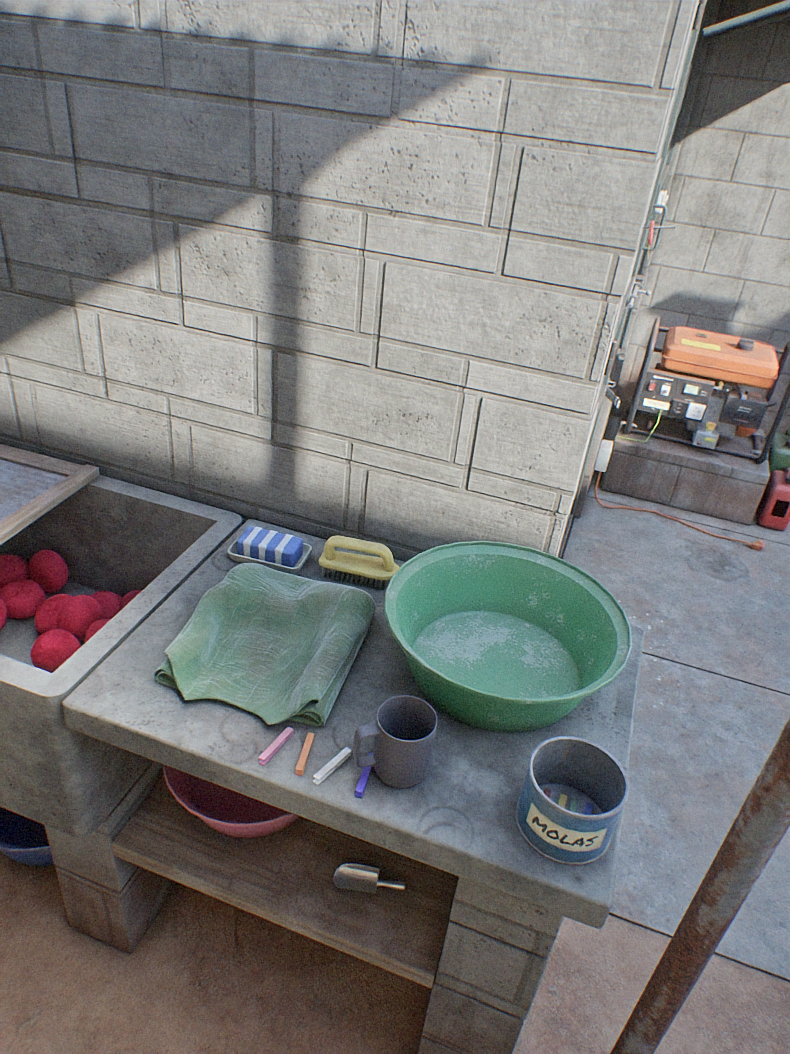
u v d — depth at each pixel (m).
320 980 1.651
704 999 1.689
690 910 0.942
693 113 3.521
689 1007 1.672
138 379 1.581
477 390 1.343
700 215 3.714
